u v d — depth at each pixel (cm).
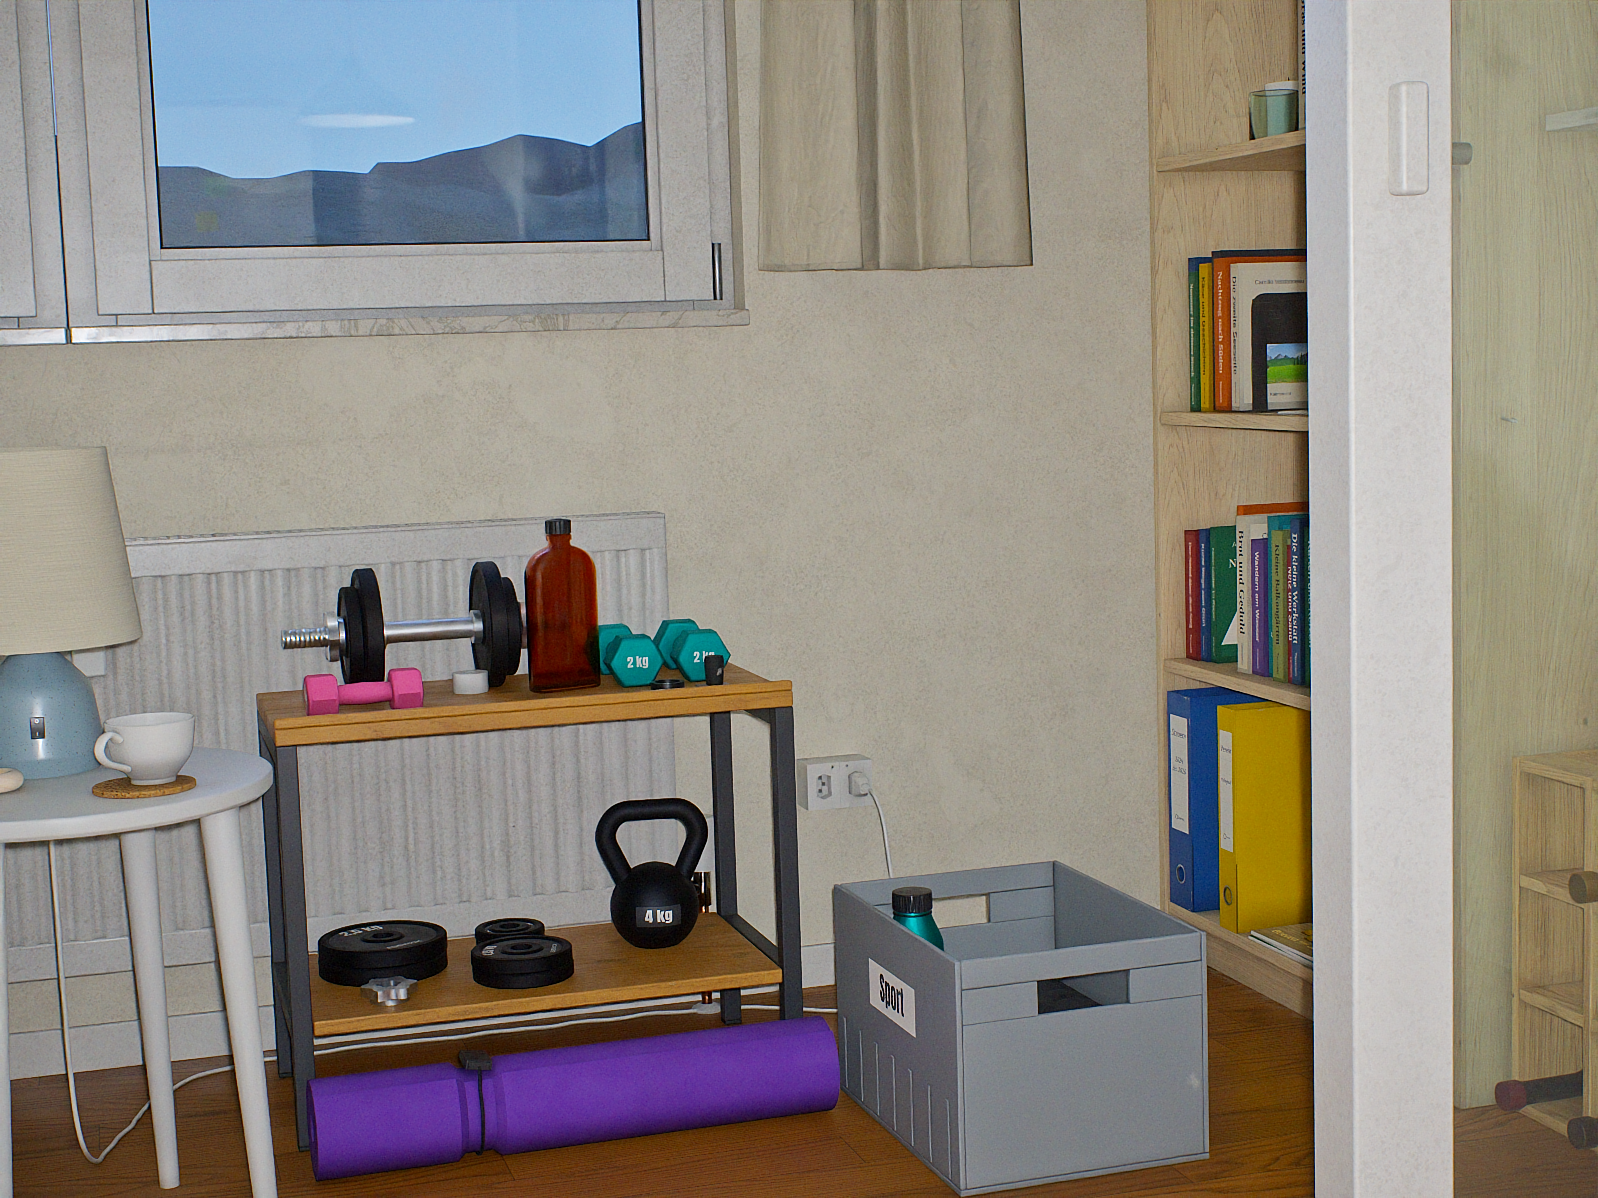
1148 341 337.9
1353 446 167.5
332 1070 298.4
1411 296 167.5
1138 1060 252.0
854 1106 277.8
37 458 230.0
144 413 296.7
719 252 320.4
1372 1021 172.5
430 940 285.0
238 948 231.4
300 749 297.4
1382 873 171.5
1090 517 337.8
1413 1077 173.9
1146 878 346.1
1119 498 338.9
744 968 283.9
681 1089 265.8
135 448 296.8
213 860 230.3
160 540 289.5
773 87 307.8
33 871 288.6
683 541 319.7
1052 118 330.1
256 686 294.5
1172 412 331.7
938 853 335.6
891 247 311.1
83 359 293.9
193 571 290.7
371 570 283.8
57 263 296.5
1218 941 331.5
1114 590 340.0
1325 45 167.4
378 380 305.2
